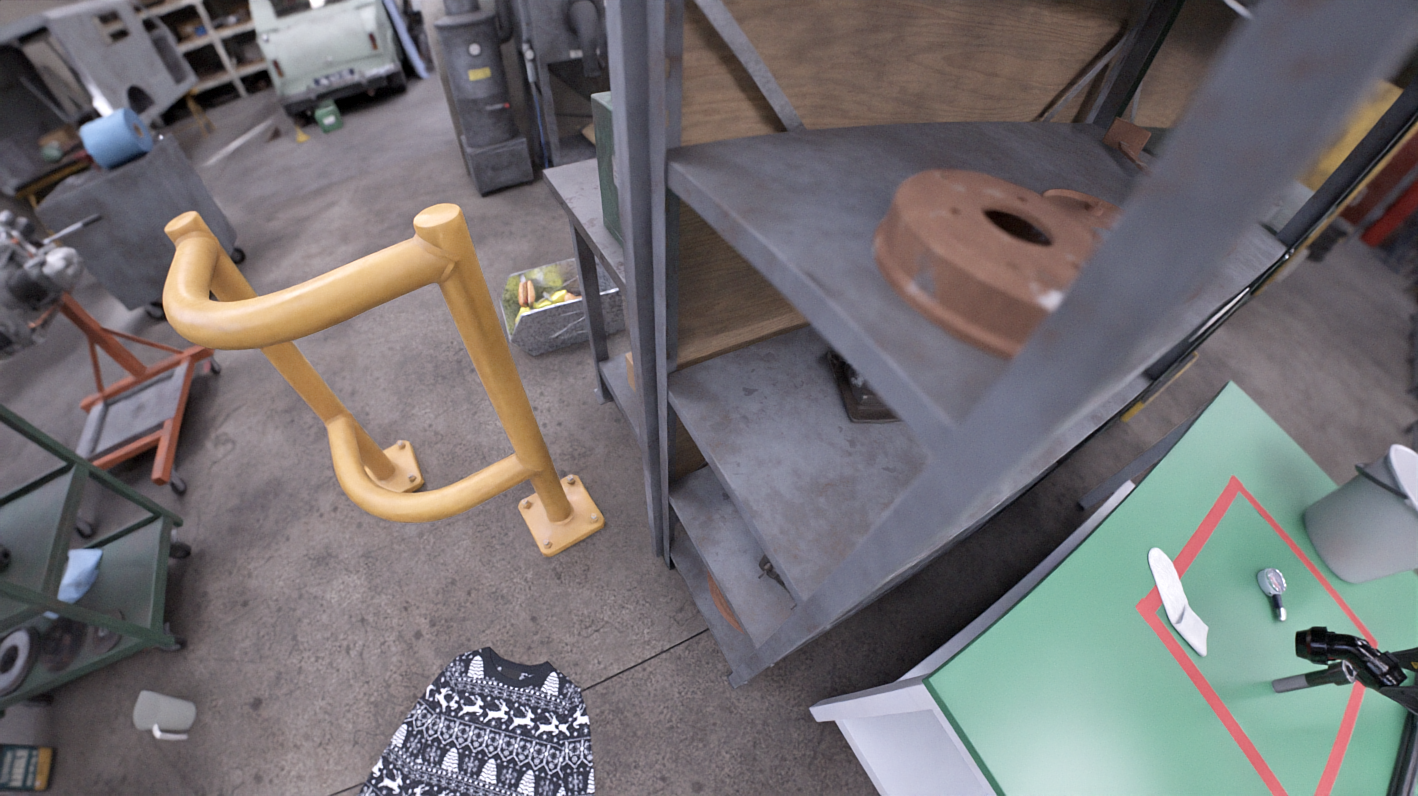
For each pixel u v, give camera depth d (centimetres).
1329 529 66.6
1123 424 184.8
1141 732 53.2
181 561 133.7
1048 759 52.4
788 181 40.6
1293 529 72.6
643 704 121.3
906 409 27.6
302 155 346.0
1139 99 75.5
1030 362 18.4
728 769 112.2
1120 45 57.6
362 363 190.8
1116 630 62.4
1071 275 25.7
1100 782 49.9
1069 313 15.9
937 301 28.9
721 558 94.7
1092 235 29.5
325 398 118.2
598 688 123.2
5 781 72.3
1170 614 63.0
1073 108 69.5
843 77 48.4
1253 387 208.7
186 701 105.8
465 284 71.9
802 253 33.5
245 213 284.6
